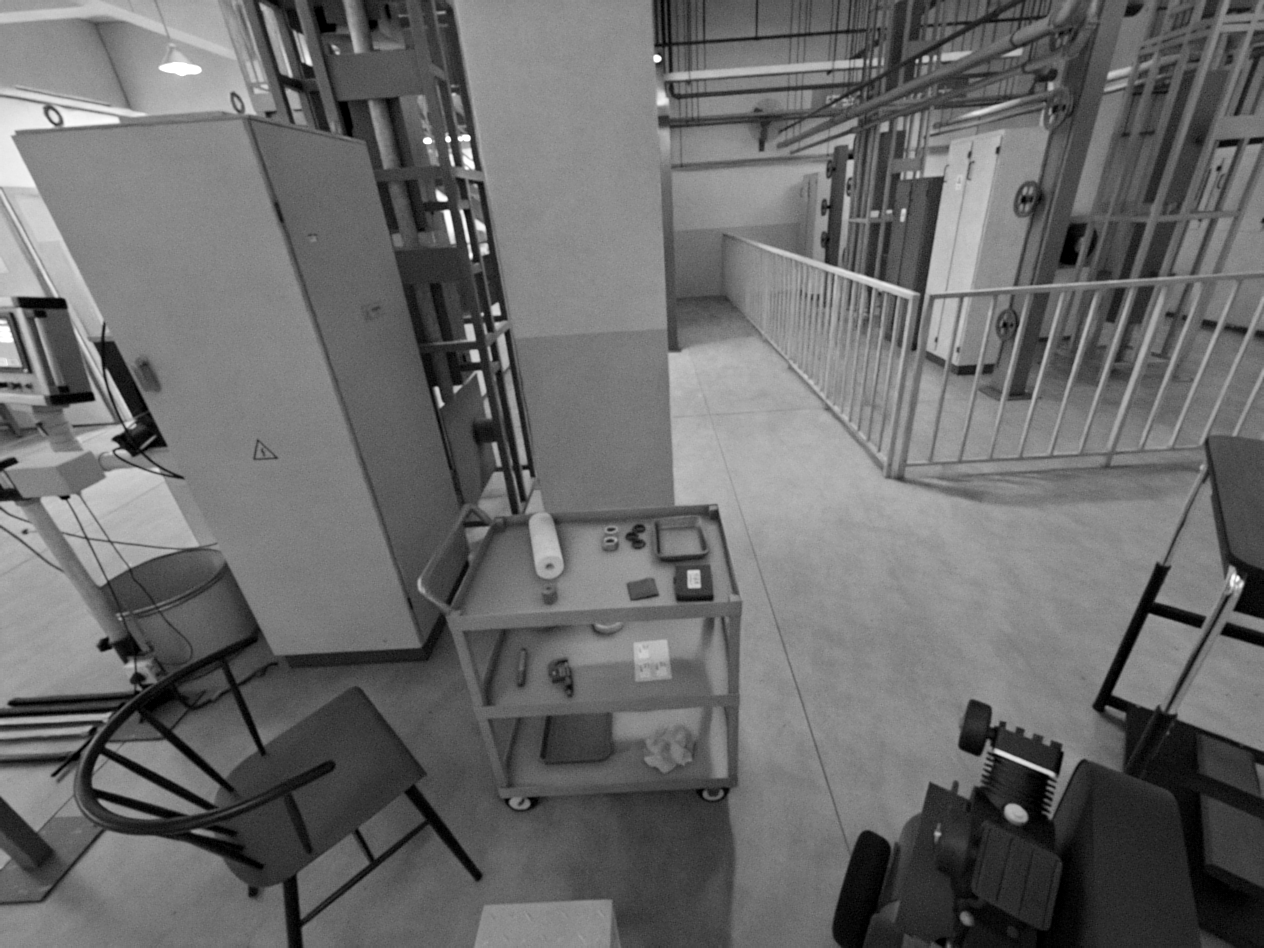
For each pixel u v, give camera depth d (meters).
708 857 1.502
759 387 5.223
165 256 1.497
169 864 1.573
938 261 5.332
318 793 1.265
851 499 3.208
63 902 1.499
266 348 1.616
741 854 1.503
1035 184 3.953
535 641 1.644
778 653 2.159
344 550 1.948
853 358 5.936
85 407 5.317
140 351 1.615
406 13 2.486
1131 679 1.945
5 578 2.996
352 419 1.757
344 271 1.761
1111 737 1.749
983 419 4.176
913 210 5.666
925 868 1.030
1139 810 0.820
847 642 2.189
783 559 2.717
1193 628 2.144
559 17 1.654
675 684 1.464
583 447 2.307
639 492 2.410
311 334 1.599
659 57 5.239
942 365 5.431
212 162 1.397
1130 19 6.392
